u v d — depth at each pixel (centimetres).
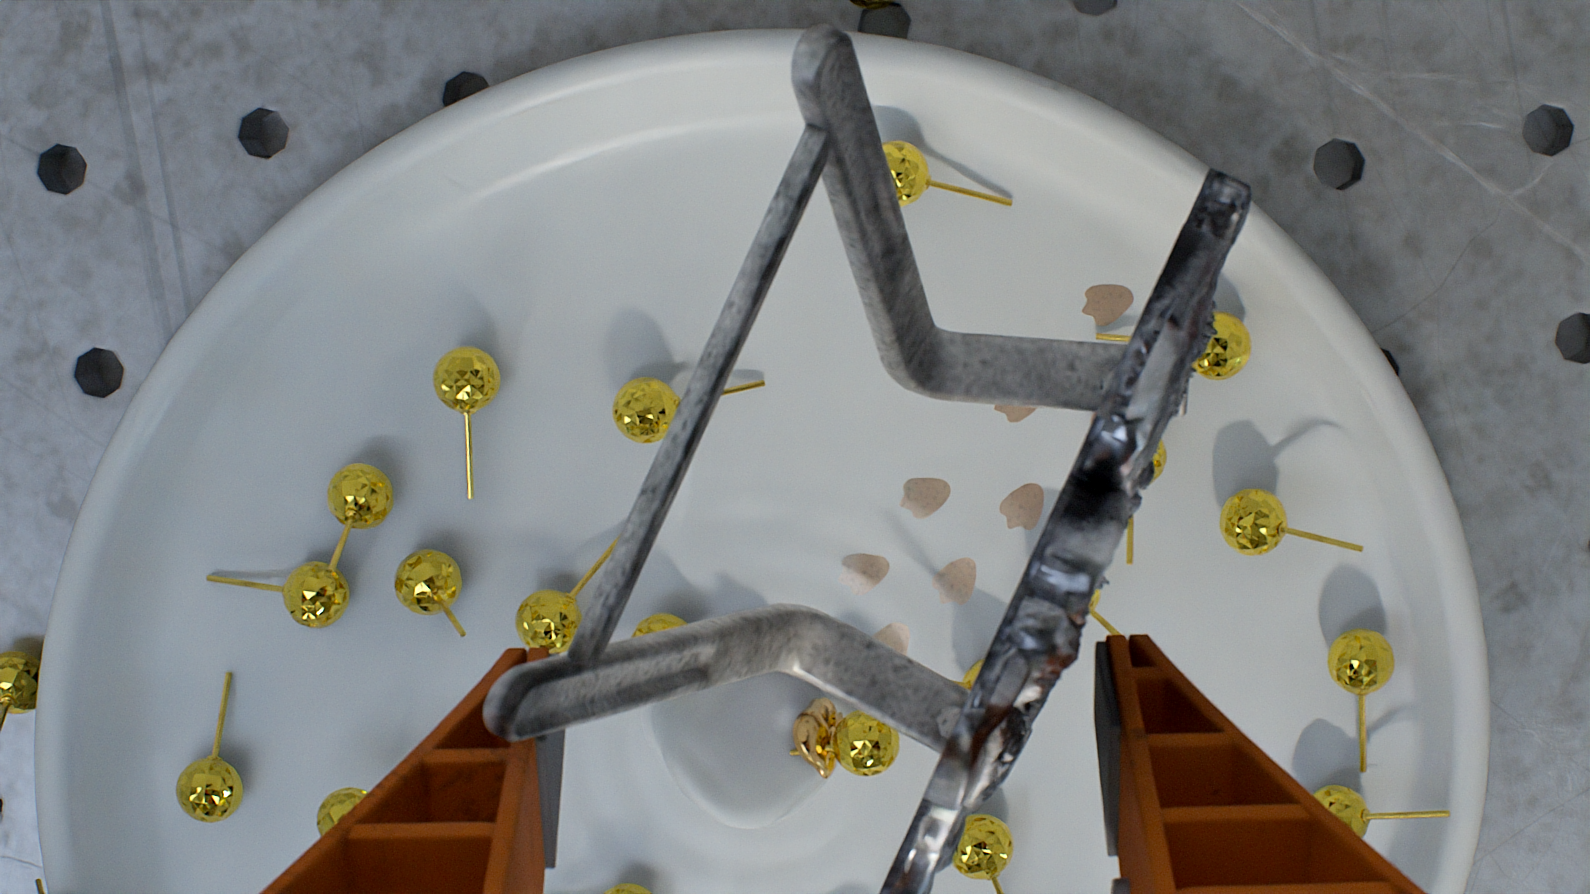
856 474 41.3
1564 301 41.4
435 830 29.3
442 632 41.6
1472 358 41.5
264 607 41.7
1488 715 40.4
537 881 31.0
